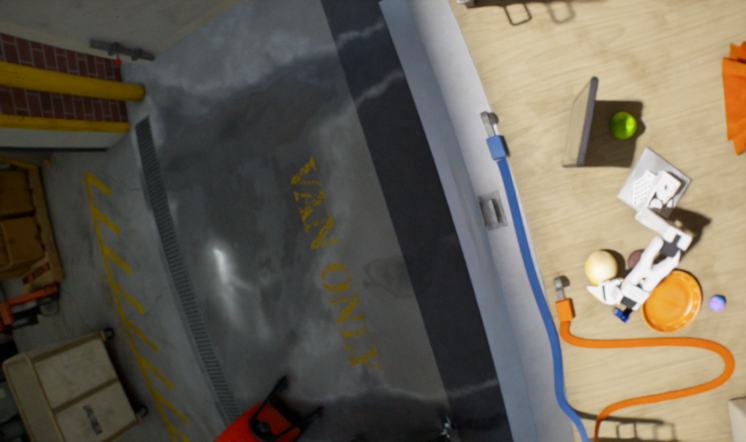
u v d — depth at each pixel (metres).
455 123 0.913
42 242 2.756
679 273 0.735
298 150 1.744
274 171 1.807
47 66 1.706
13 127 1.522
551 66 0.812
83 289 2.742
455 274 1.557
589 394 0.870
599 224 0.821
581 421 0.847
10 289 3.565
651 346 0.795
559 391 0.895
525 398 1.151
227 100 1.864
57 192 2.739
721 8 0.646
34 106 1.608
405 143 1.560
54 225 2.836
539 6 0.797
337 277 1.757
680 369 0.774
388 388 1.743
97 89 1.778
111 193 2.369
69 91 1.636
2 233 2.534
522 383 1.149
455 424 1.644
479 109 0.887
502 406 1.552
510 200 0.888
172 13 1.007
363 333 1.749
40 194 2.807
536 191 0.867
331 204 1.718
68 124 1.778
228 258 1.991
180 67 1.970
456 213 1.161
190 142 1.996
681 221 0.744
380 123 1.587
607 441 0.861
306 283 1.824
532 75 0.832
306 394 1.930
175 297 2.217
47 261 2.760
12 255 2.519
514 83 0.850
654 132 0.744
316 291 1.810
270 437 1.487
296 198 1.780
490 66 0.864
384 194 1.622
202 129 1.951
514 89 0.852
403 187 1.588
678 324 0.756
